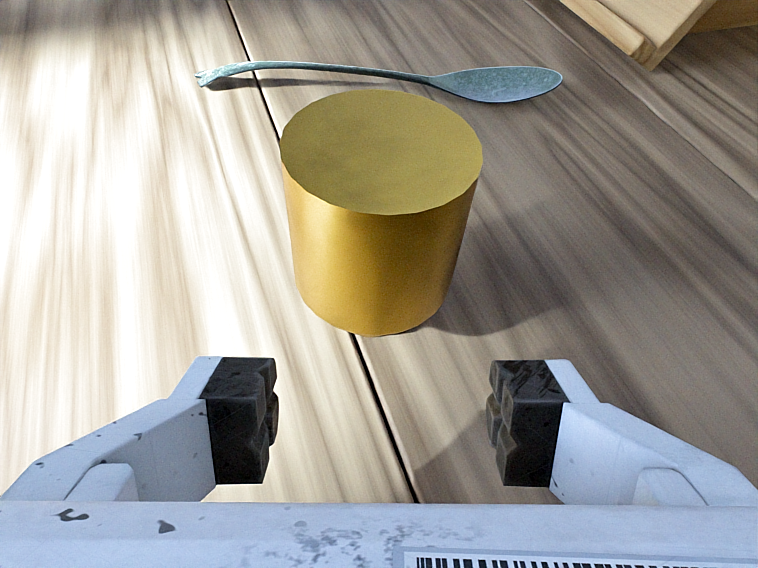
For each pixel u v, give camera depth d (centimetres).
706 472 6.7
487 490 15.5
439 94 29.2
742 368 18.7
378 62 31.1
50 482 6.4
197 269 20.2
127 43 30.8
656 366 18.6
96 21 32.3
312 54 31.2
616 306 20.2
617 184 25.0
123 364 17.4
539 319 19.6
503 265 21.2
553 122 28.1
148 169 23.8
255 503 5.2
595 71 31.9
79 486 6.3
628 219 23.4
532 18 36.1
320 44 32.1
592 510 5.2
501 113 28.3
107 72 28.7
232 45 31.4
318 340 18.4
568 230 22.8
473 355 18.4
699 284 21.2
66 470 6.6
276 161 24.6
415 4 36.5
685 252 22.3
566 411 8.4
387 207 11.8
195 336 18.3
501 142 26.6
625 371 18.4
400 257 12.9
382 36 33.2
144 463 7.5
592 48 33.8
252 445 8.7
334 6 35.5
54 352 17.6
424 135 13.7
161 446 7.7
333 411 16.8
